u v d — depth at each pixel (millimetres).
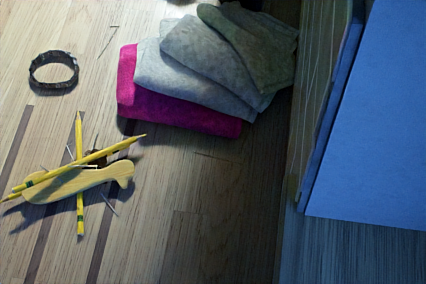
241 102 761
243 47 762
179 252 689
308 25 631
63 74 817
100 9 876
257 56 763
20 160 751
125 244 695
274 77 778
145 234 701
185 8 875
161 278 674
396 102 348
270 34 812
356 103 355
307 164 435
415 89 335
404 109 353
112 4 880
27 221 710
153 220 709
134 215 713
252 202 720
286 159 742
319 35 467
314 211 495
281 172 740
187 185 732
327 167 427
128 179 720
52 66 824
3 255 689
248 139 764
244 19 831
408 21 290
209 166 745
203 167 744
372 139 386
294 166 568
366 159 409
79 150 750
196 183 733
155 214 713
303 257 486
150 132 770
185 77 757
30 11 875
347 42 312
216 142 762
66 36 851
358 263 483
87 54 834
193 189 729
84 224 707
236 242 695
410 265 482
